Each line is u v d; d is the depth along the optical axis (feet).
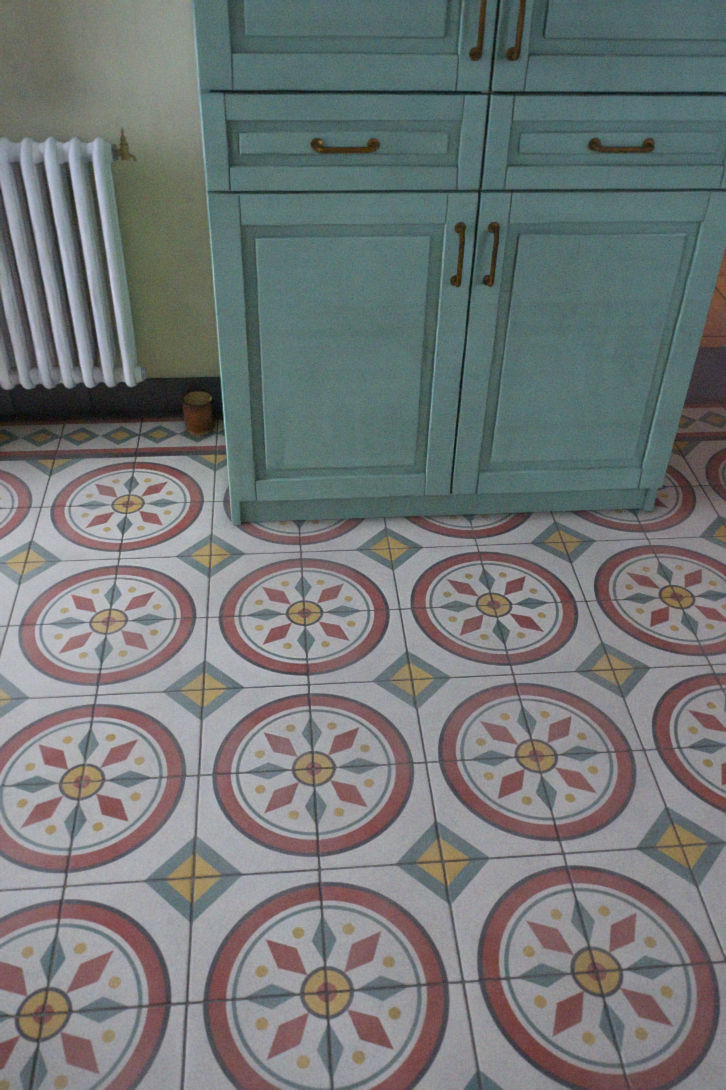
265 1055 4.409
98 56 6.829
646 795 5.573
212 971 4.705
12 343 7.585
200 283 7.937
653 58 5.511
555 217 6.041
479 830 5.361
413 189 5.853
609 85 5.581
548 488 7.363
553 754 5.790
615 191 5.987
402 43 5.377
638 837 5.354
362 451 7.010
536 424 7.001
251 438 6.846
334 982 4.679
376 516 7.514
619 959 4.807
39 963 4.712
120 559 7.067
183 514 7.492
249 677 6.198
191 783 5.553
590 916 4.981
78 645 6.376
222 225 5.883
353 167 5.741
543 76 5.518
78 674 6.178
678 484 7.980
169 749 5.737
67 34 6.726
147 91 6.999
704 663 6.403
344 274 6.158
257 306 6.269
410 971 4.731
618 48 5.495
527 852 5.262
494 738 5.866
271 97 5.456
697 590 6.964
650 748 5.841
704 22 5.425
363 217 5.931
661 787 5.619
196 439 8.307
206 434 8.371
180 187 7.443
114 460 8.031
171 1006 4.570
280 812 5.418
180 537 7.274
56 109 7.019
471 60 5.430
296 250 6.031
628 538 7.410
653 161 5.915
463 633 6.560
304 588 6.871
